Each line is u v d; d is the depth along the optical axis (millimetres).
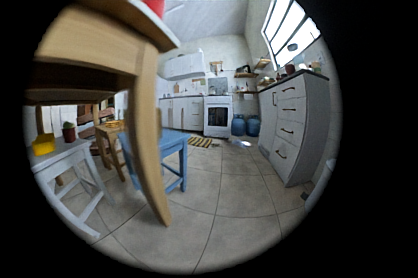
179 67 2030
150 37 126
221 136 1426
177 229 166
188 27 1524
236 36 1477
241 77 1637
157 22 94
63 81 69
